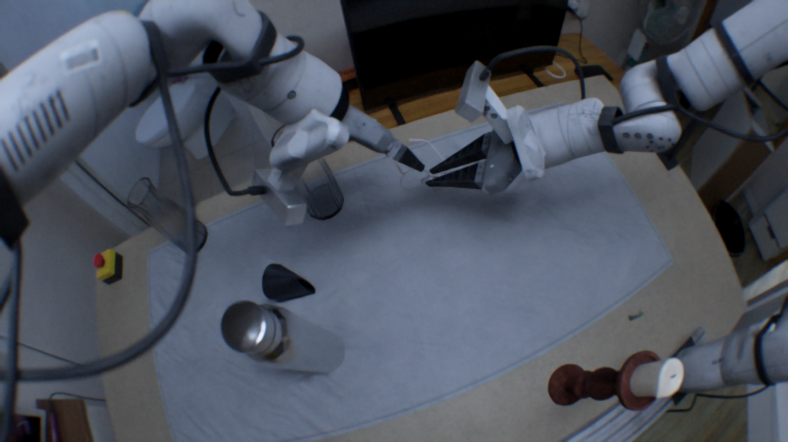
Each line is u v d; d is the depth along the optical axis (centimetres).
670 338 44.7
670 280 50.3
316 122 28.2
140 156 155.2
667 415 88.1
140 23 11.5
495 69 98.7
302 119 29.2
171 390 47.7
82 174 97.8
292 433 44.6
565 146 35.6
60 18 65.0
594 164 64.6
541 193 62.2
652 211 58.0
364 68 83.2
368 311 54.3
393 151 35.7
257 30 20.6
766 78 199.7
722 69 15.6
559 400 43.0
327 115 30.2
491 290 54.2
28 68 5.2
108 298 57.7
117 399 45.2
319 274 58.0
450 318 52.6
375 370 49.5
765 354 16.2
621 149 32.1
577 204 60.4
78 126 9.0
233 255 61.1
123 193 128.2
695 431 77.6
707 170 120.6
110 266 56.5
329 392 48.0
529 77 106.3
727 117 104.7
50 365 55.1
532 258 56.2
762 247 106.0
